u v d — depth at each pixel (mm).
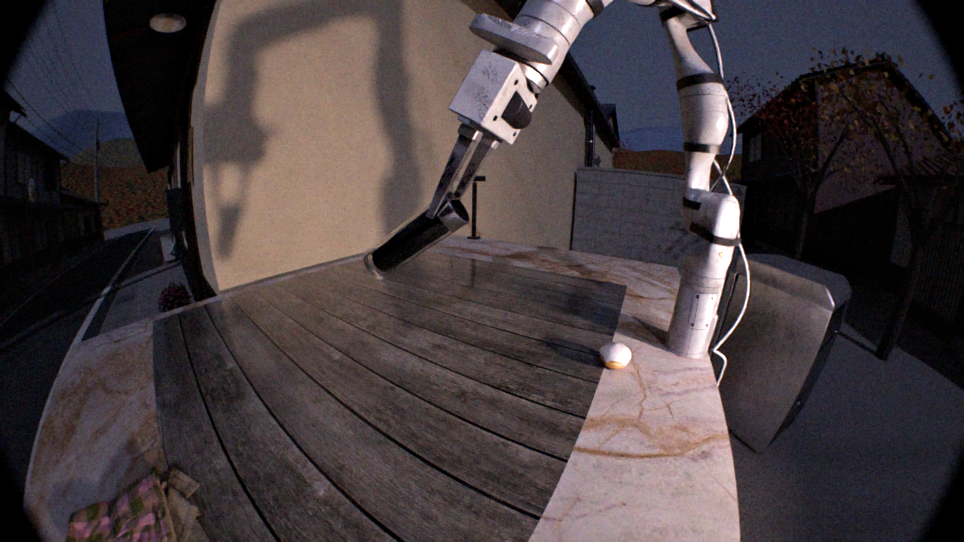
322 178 1117
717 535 160
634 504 225
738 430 1096
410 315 678
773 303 981
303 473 247
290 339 528
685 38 353
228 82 654
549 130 3353
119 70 632
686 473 248
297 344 513
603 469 277
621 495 239
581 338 584
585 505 234
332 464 269
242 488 202
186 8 649
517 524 217
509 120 281
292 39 794
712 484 222
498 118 268
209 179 706
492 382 446
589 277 1014
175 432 232
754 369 1063
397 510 226
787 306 903
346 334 571
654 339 572
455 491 255
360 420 346
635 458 286
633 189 4131
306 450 280
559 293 844
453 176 302
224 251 807
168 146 3002
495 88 232
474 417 369
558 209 4123
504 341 574
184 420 258
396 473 272
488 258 1248
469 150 291
